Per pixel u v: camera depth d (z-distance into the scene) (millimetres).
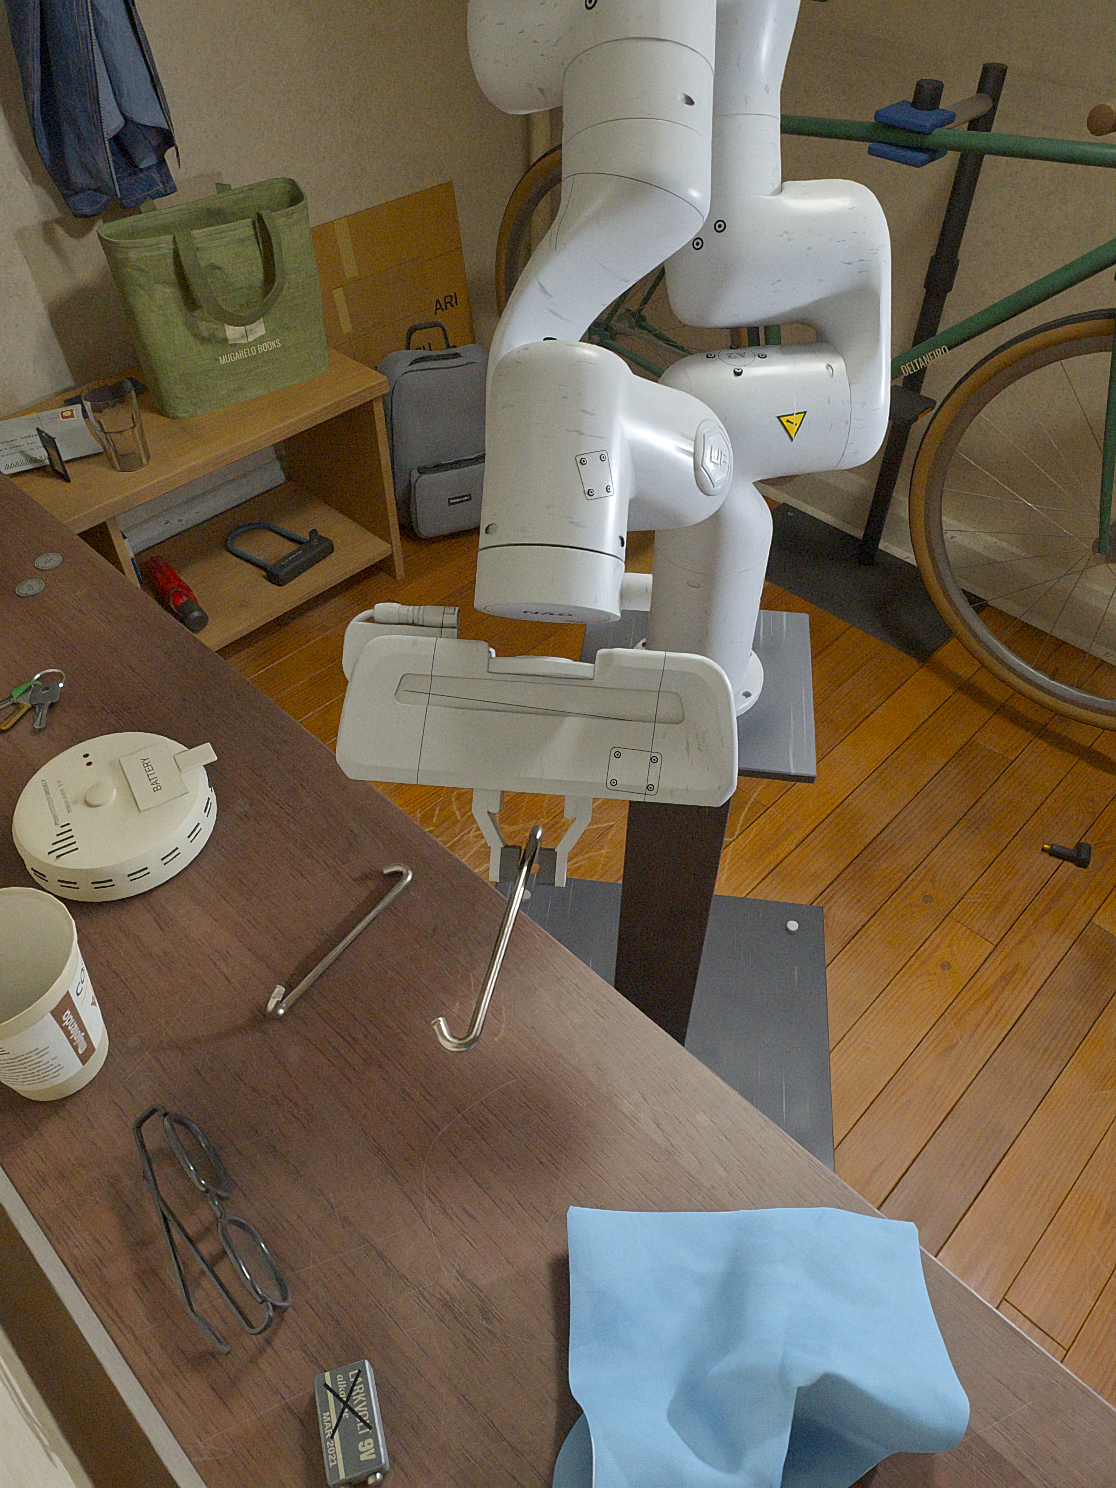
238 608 2012
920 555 1829
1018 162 1707
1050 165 1675
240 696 820
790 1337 459
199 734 791
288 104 1928
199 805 703
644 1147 570
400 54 2038
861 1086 1428
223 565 2108
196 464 1694
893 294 1985
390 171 2158
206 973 647
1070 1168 1347
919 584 2189
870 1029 1487
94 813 690
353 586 2204
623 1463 414
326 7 1885
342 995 636
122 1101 590
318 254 2123
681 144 548
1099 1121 1391
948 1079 1434
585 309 623
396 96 2079
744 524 792
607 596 506
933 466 1726
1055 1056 1456
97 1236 539
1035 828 1740
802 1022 1480
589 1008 629
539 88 597
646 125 542
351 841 719
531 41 574
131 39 1534
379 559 2148
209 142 1859
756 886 1662
